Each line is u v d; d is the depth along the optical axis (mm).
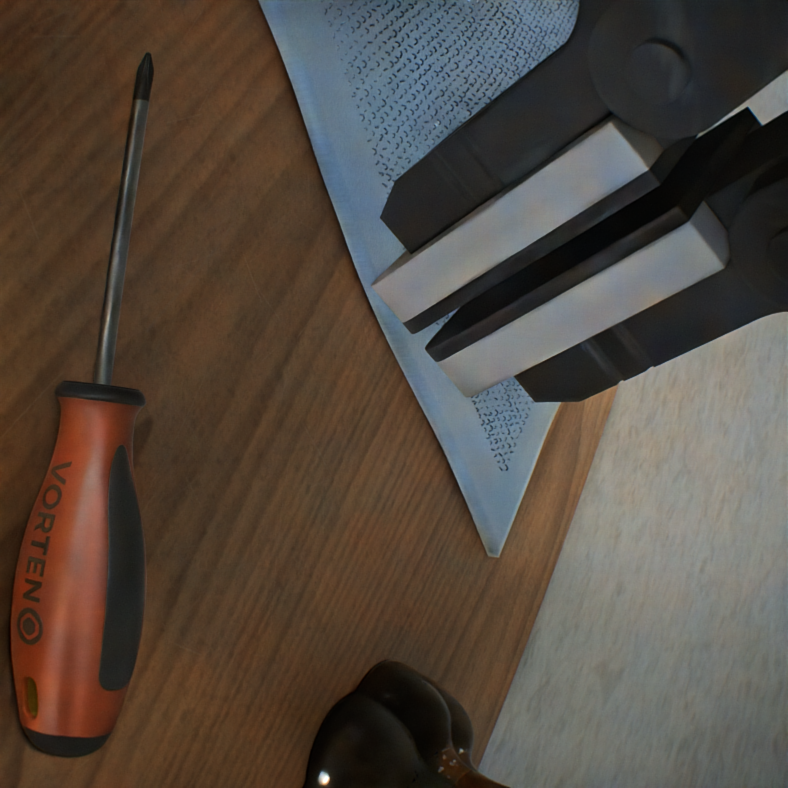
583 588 491
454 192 103
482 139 98
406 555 359
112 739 240
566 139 93
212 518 270
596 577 493
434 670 382
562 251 106
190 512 262
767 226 81
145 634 249
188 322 258
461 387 113
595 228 103
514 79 409
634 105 82
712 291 93
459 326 112
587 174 89
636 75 78
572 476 496
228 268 271
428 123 350
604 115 89
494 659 430
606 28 79
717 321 94
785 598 446
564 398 111
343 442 321
